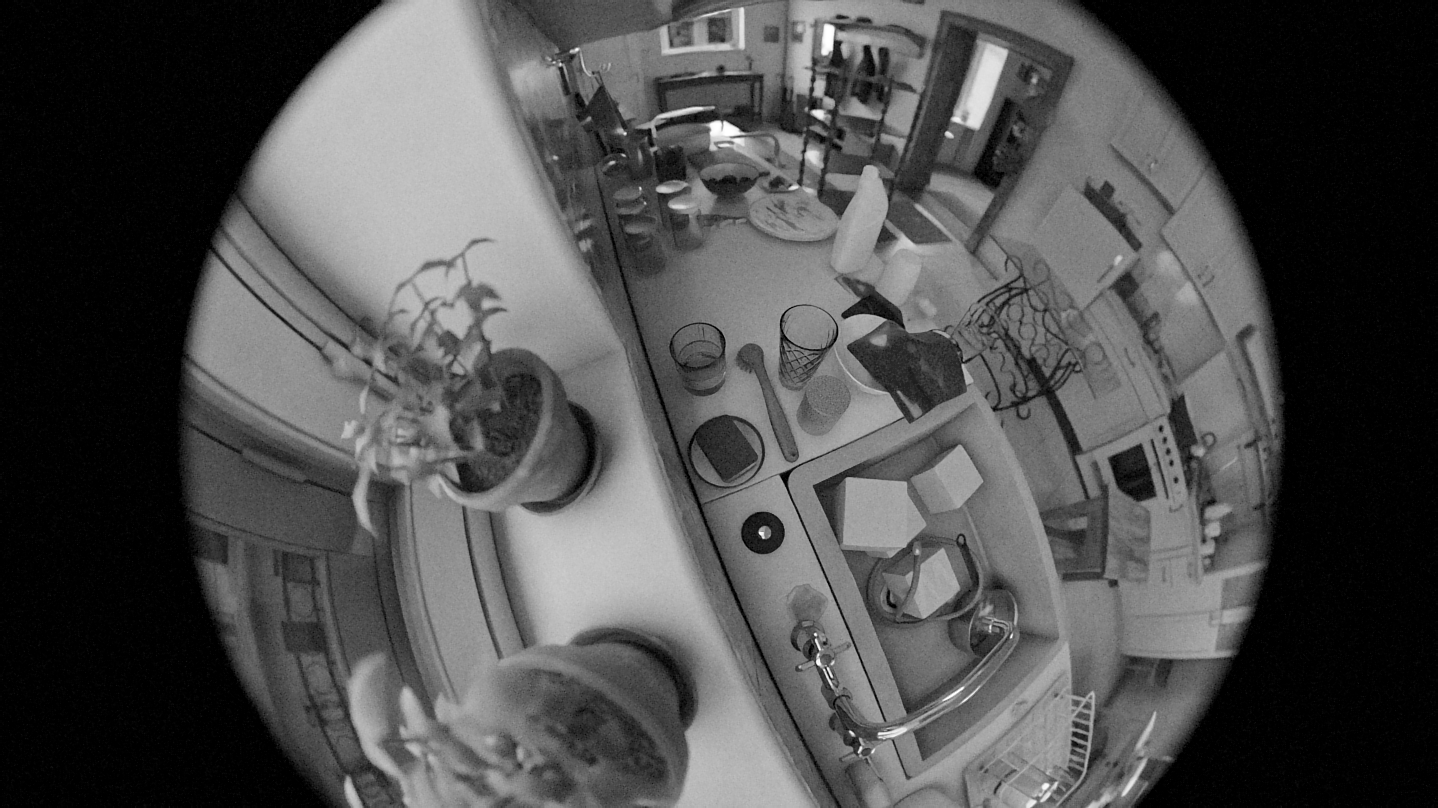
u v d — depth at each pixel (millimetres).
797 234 634
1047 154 786
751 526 422
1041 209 1132
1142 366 634
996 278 1890
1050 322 1213
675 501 243
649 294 592
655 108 2655
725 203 720
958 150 2659
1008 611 444
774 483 454
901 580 475
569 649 112
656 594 206
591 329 242
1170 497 477
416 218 86
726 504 444
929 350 401
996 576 510
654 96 2472
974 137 2267
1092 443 1113
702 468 461
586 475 228
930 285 1808
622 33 383
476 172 89
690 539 233
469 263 133
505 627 174
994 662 184
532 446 142
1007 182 1257
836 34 1371
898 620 481
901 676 466
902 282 518
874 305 546
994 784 182
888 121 1884
